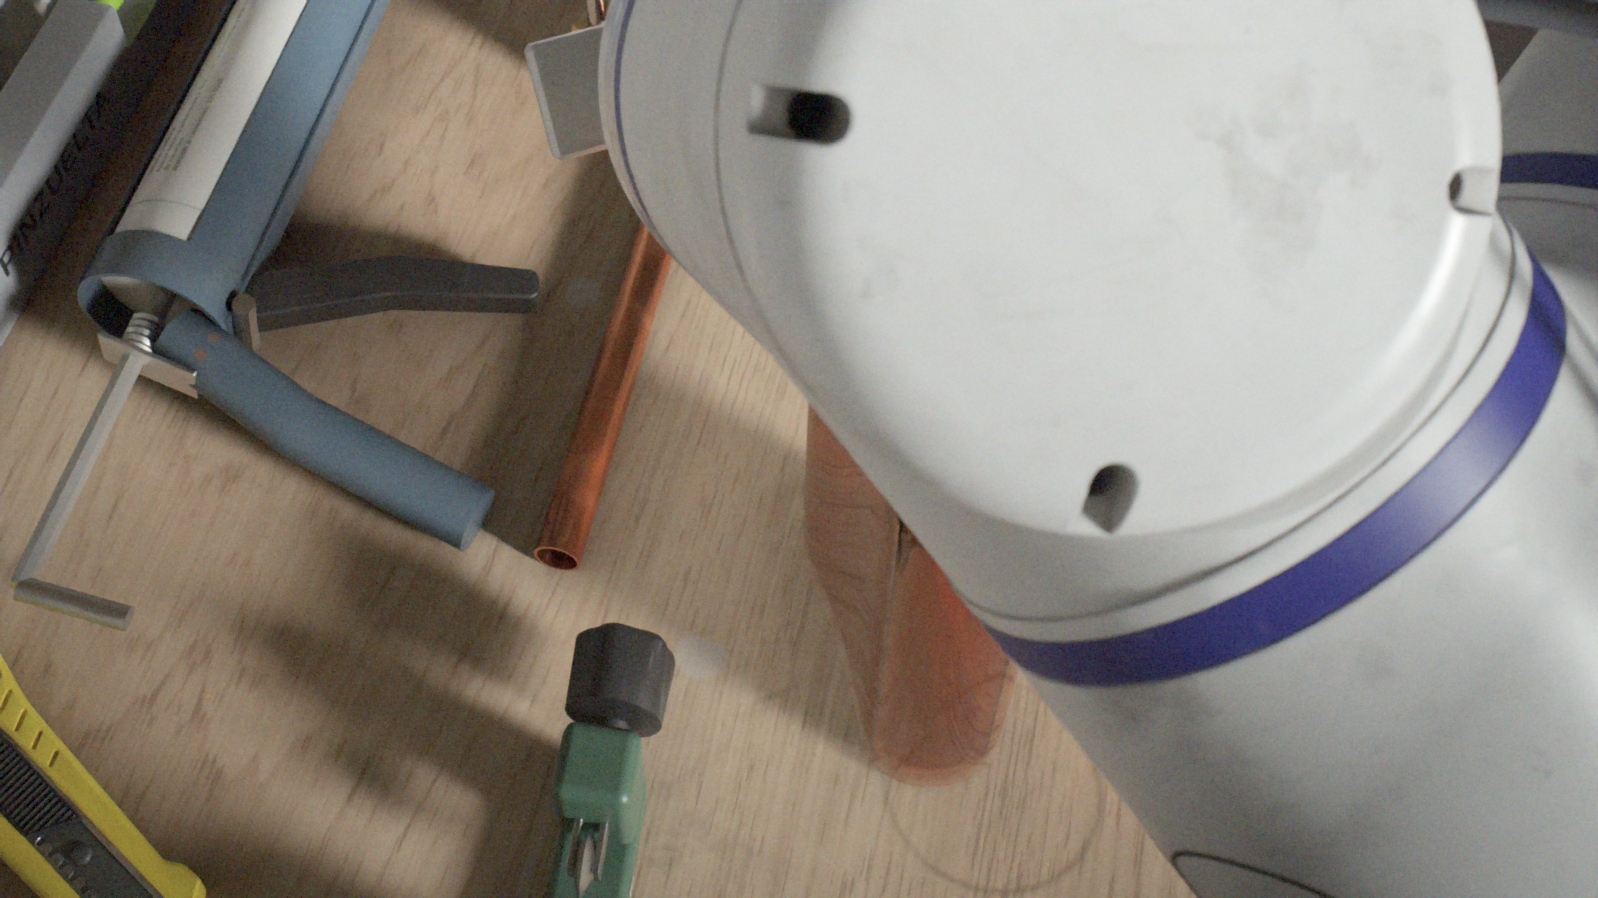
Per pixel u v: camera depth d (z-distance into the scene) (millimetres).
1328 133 238
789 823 553
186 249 637
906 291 231
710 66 259
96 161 718
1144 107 235
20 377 665
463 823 557
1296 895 270
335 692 585
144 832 560
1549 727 252
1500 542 251
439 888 546
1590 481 259
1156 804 281
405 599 604
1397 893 261
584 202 705
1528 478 254
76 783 558
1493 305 261
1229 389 237
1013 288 233
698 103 264
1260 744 260
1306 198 238
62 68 691
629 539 615
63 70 690
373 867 550
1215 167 236
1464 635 251
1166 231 236
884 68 230
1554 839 254
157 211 648
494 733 575
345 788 566
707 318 669
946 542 277
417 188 713
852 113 230
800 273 232
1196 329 236
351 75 724
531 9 771
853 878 542
